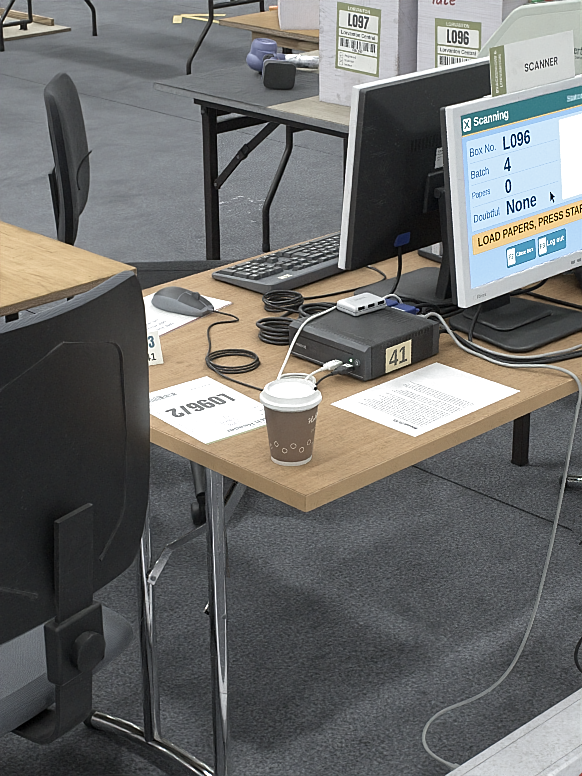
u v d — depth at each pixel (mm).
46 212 5972
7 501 2022
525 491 3798
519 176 2599
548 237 2674
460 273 2538
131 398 2183
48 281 2846
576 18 2814
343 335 2532
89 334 2051
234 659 3135
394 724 2929
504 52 2524
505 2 3674
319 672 3090
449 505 3735
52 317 1978
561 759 2750
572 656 3134
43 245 3040
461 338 2639
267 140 6947
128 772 2803
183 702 3000
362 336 2527
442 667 3102
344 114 4009
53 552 2111
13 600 2072
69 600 2137
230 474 2250
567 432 4106
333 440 2308
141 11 10003
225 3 7814
